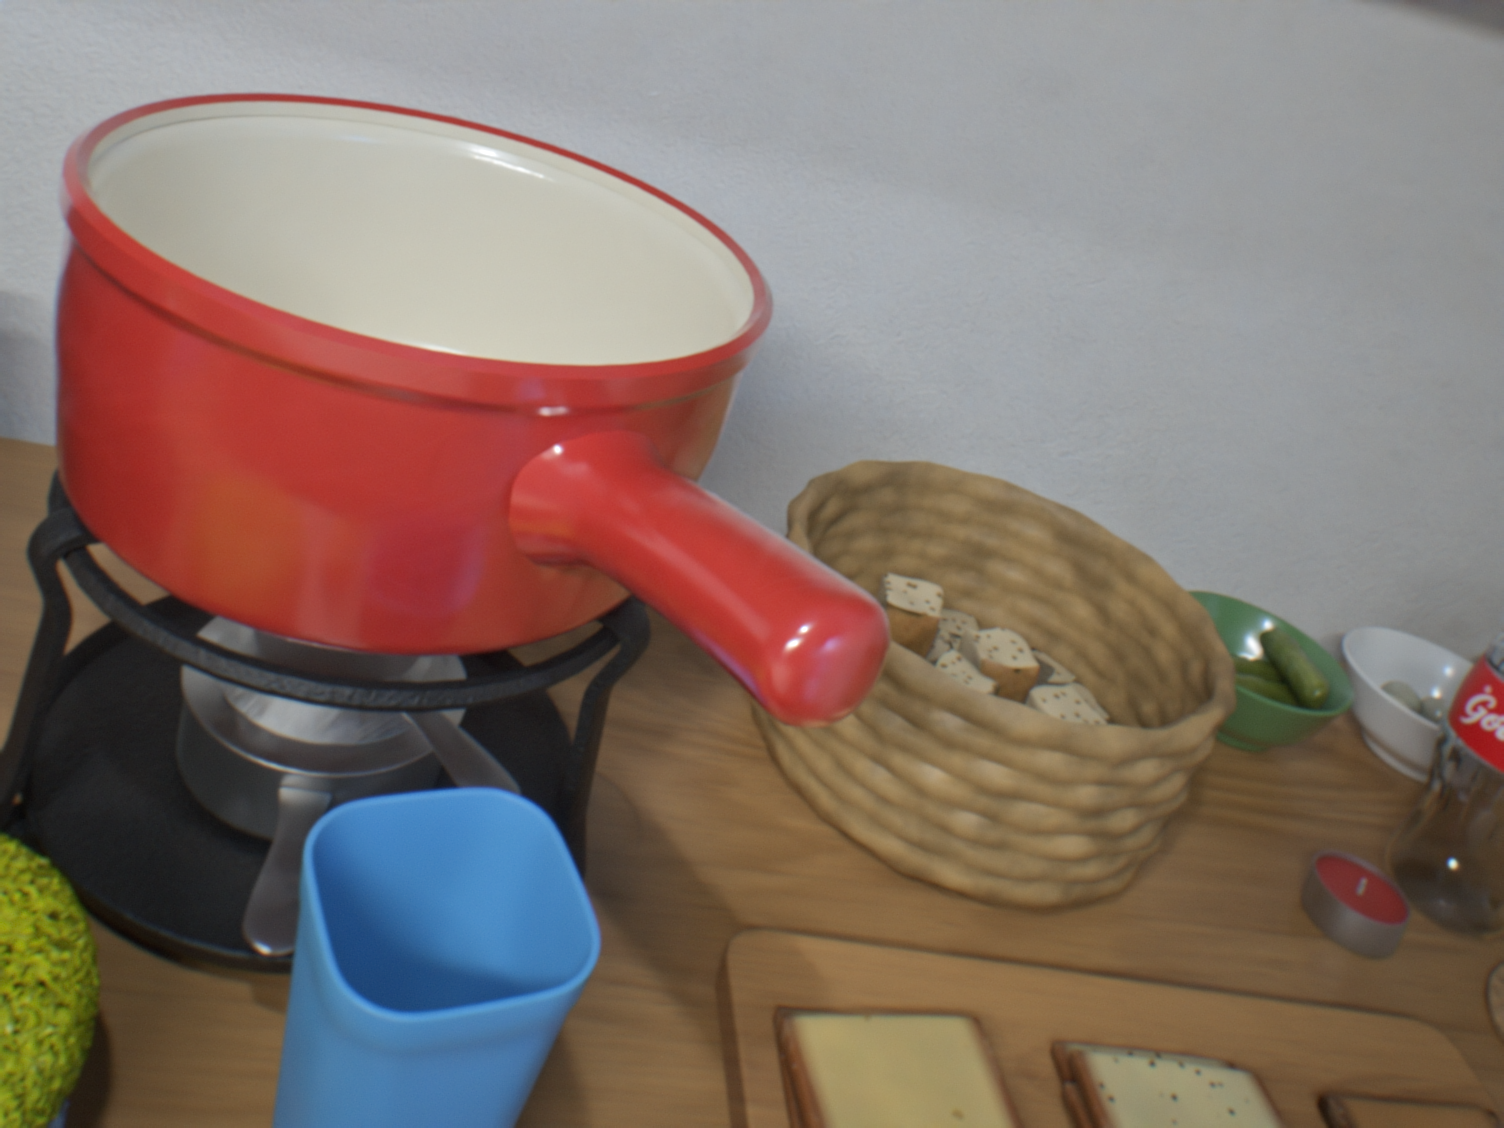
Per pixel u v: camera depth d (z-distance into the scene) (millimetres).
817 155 664
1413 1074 474
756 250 672
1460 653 810
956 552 669
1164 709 594
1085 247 699
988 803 499
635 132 647
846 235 677
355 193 524
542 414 351
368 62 619
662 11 633
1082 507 742
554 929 343
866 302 689
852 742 516
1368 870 578
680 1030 428
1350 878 570
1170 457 742
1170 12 671
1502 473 778
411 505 348
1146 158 691
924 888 516
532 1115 388
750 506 711
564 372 348
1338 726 710
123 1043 375
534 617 383
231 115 483
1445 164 718
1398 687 710
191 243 482
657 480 344
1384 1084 466
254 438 342
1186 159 694
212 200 485
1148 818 518
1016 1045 438
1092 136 683
